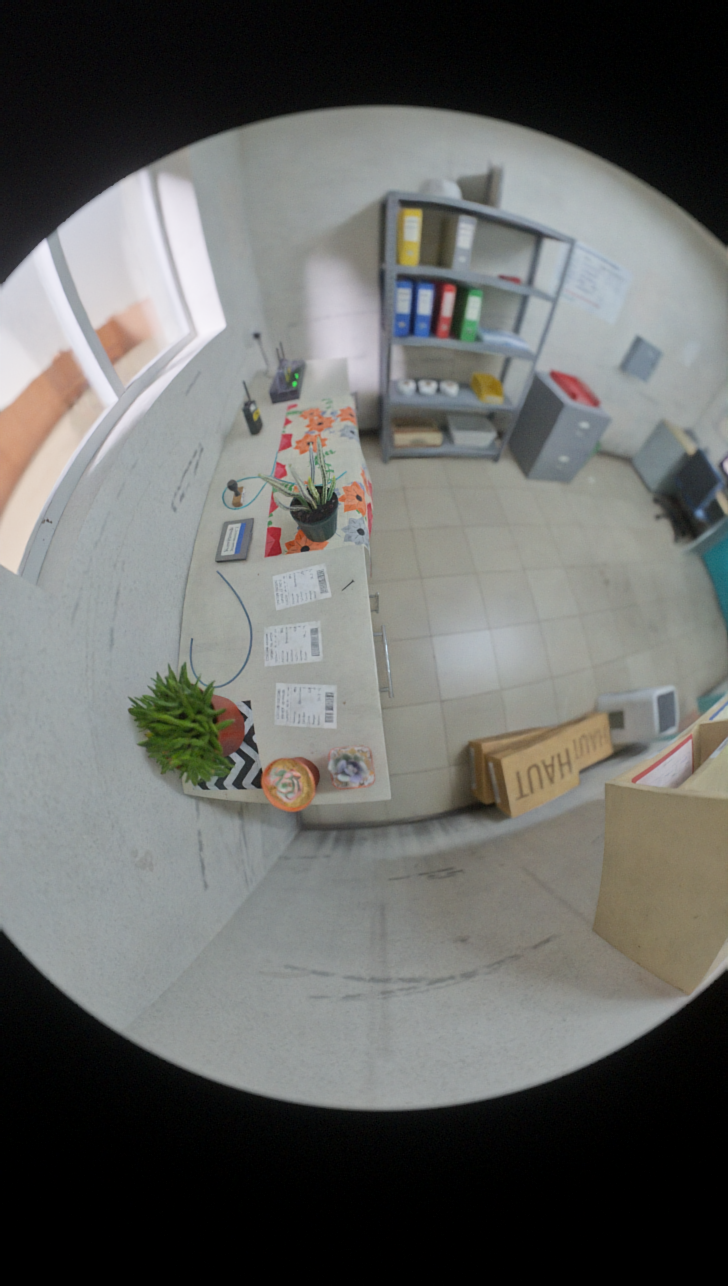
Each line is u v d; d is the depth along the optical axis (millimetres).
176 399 471
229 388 756
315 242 586
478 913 389
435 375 1514
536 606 1520
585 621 1490
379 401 1689
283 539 622
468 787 1189
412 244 537
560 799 918
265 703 499
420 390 1434
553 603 1528
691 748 298
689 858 103
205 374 576
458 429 1893
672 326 572
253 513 651
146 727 323
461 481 1836
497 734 1280
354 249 660
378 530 1674
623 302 635
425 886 557
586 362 1225
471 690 1359
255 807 734
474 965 221
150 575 458
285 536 624
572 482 1912
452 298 813
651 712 903
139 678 395
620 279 475
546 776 877
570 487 1887
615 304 681
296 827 1034
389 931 372
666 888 110
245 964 210
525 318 1024
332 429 764
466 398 1453
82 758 215
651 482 1890
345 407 803
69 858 105
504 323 1090
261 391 886
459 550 1635
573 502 1828
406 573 1577
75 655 250
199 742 321
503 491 1820
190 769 319
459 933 331
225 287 495
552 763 894
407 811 1150
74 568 256
